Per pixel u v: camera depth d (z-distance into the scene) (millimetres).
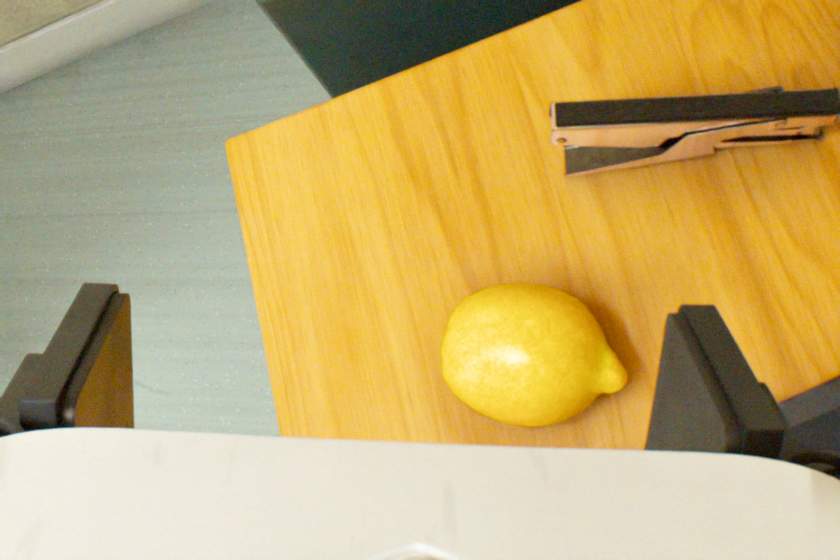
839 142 579
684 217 615
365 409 674
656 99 593
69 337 166
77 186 1793
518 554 93
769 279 575
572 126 607
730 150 614
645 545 92
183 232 1663
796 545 89
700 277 597
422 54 830
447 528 98
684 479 101
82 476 111
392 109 742
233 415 1511
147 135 1762
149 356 1612
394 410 664
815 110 556
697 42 648
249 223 765
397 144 731
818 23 609
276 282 738
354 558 95
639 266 619
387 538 97
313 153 760
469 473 106
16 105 1923
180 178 1702
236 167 787
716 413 135
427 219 700
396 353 677
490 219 679
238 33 1749
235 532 100
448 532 97
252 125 1673
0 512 107
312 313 716
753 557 88
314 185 751
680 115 584
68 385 155
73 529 103
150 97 1787
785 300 566
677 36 656
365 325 695
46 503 108
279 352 718
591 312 624
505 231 671
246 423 1497
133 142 1771
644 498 99
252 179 777
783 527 92
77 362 160
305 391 698
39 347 1713
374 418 668
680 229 614
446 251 686
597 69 677
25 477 112
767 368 558
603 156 652
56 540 102
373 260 709
